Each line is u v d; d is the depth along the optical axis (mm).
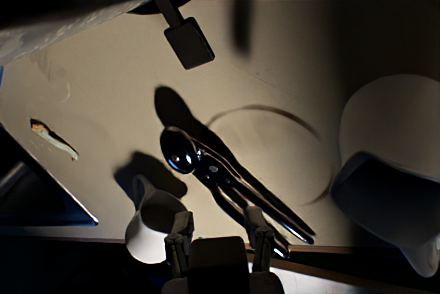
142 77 306
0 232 878
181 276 172
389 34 202
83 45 308
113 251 2692
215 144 328
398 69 214
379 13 197
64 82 355
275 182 331
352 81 231
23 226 751
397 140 165
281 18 221
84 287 1975
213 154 321
